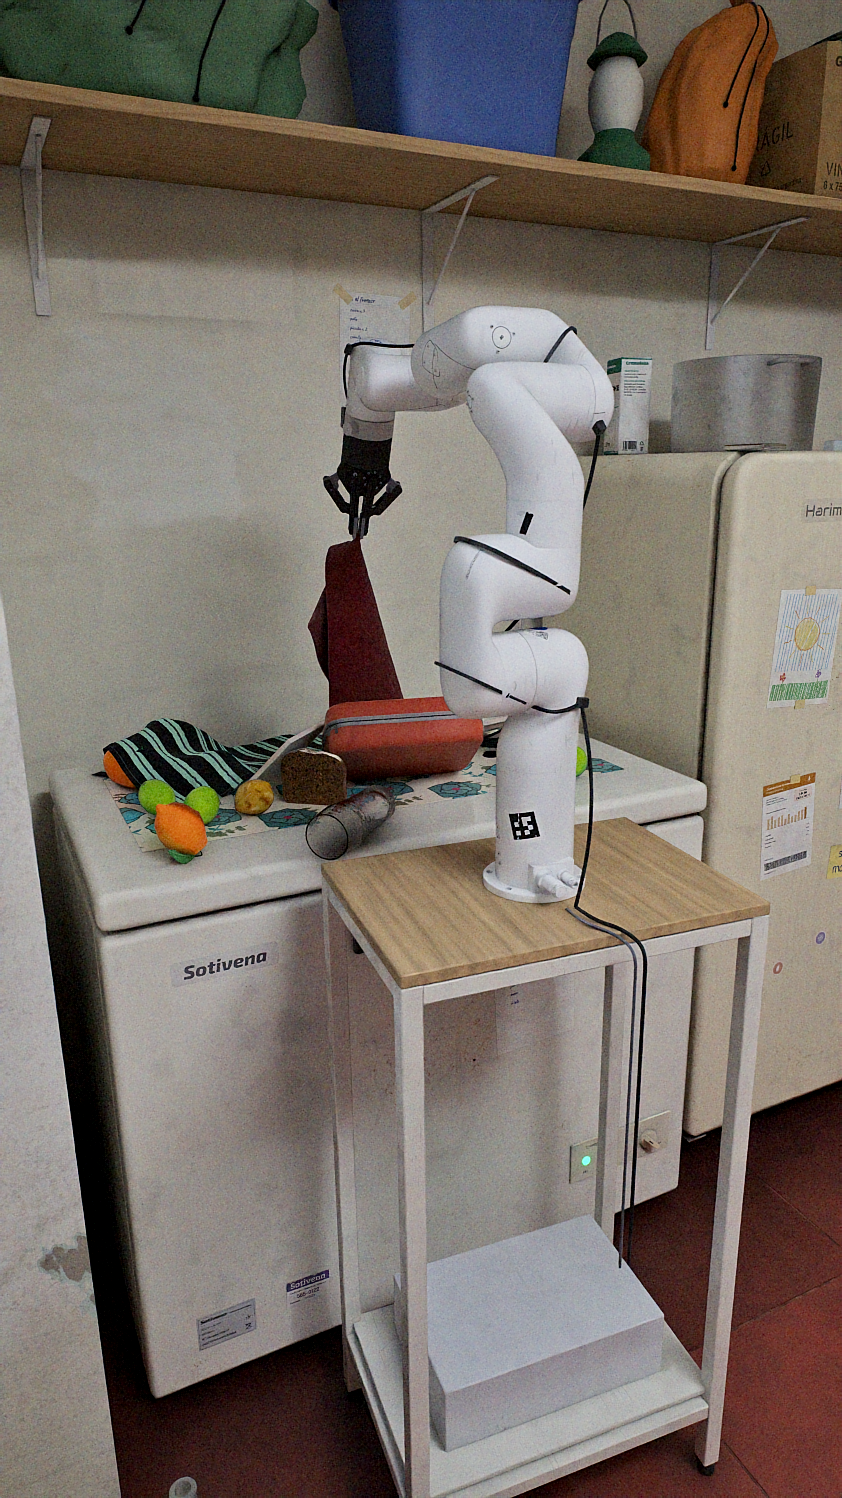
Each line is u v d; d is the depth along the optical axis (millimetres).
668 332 2184
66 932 1915
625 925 1075
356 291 1858
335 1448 1412
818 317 2359
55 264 1628
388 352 1379
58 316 1649
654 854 1271
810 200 1879
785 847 1831
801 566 1676
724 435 1818
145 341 1718
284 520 1905
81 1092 2011
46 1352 1050
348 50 1659
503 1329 1310
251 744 1863
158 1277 1394
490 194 1768
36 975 944
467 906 1127
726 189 1792
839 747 1830
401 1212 1068
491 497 2091
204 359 1768
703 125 1837
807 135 1904
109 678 1832
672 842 1627
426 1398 1134
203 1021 1325
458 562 1020
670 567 1754
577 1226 1486
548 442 1002
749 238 2137
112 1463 1123
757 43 1789
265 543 1900
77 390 1689
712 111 1826
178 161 1558
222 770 1610
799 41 2149
